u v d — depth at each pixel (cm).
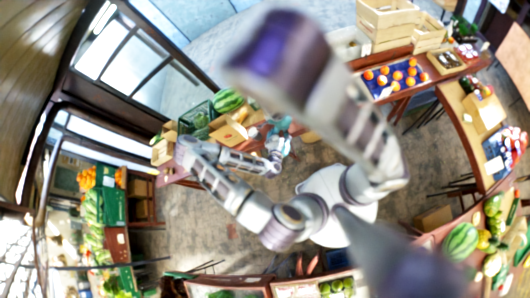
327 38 13.5
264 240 46.7
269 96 14.5
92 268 103.3
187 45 430.1
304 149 198.3
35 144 43.0
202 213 228.9
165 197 270.0
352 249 13.2
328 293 71.1
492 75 83.3
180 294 99.9
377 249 8.1
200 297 99.9
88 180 165.9
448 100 69.2
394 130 159.4
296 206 55.6
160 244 246.8
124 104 119.6
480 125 50.4
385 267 5.4
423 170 133.3
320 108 17.1
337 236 57.7
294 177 193.3
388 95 88.9
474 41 52.6
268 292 83.6
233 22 365.7
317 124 19.1
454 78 67.7
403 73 89.7
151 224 228.8
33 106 35.8
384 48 86.4
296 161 197.9
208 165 55.4
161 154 170.0
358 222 18.1
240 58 13.1
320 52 13.8
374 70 98.0
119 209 183.1
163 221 257.3
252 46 12.8
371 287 5.3
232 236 200.9
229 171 58.3
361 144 25.5
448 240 45.5
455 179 109.9
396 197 140.6
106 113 119.1
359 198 52.3
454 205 103.2
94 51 190.4
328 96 17.0
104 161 195.5
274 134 94.8
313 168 187.6
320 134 27.1
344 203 60.0
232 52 13.8
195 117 137.2
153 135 177.4
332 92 17.0
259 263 177.2
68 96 78.0
